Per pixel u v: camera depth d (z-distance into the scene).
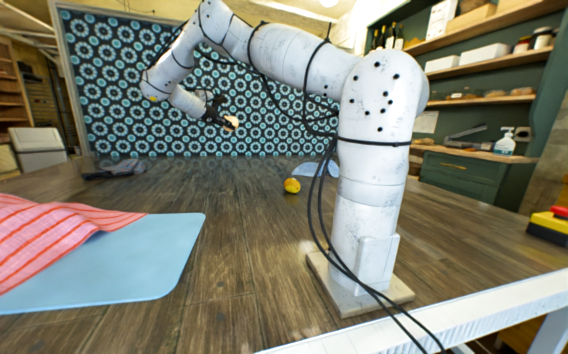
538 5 1.074
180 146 1.329
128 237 0.429
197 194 0.691
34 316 0.260
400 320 0.280
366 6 2.549
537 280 0.367
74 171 0.890
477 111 1.479
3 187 0.676
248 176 0.934
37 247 0.351
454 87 1.618
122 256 0.371
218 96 0.817
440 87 1.720
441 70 1.516
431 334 0.254
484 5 1.293
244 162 1.227
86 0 2.936
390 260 0.295
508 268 0.391
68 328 0.248
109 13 1.041
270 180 0.888
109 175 0.839
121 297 0.288
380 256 0.287
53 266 0.340
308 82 0.345
